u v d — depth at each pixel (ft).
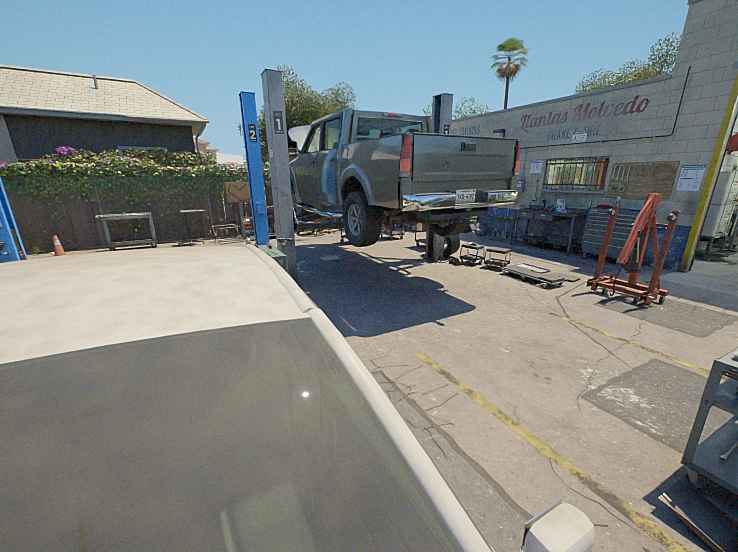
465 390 9.192
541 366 10.321
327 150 16.977
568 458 7.018
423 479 2.177
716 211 21.523
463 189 12.984
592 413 8.318
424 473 2.192
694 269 20.455
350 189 16.154
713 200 21.569
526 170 27.724
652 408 8.501
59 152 25.759
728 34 17.069
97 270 3.559
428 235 22.858
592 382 9.537
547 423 7.986
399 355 10.968
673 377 9.775
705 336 12.182
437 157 11.872
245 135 20.617
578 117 23.645
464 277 19.149
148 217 26.210
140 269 3.616
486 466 6.824
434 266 21.450
